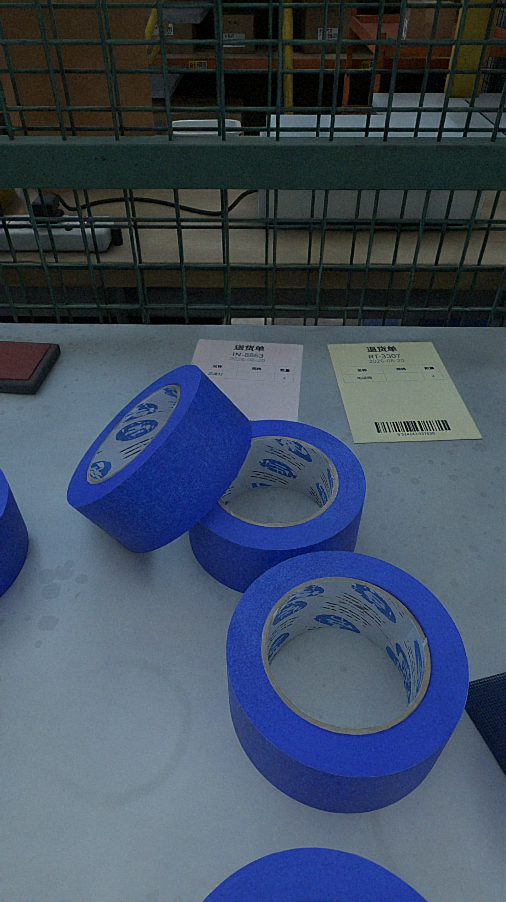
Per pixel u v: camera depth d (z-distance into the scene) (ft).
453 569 1.205
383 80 11.086
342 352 1.823
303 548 1.055
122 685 1.021
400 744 0.797
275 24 10.528
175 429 1.012
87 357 1.809
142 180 1.791
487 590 1.167
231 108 1.696
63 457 1.465
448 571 1.202
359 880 0.682
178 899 0.795
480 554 1.234
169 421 1.053
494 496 1.361
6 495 1.150
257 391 1.669
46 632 1.099
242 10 9.780
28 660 1.057
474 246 2.440
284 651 1.069
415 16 6.693
